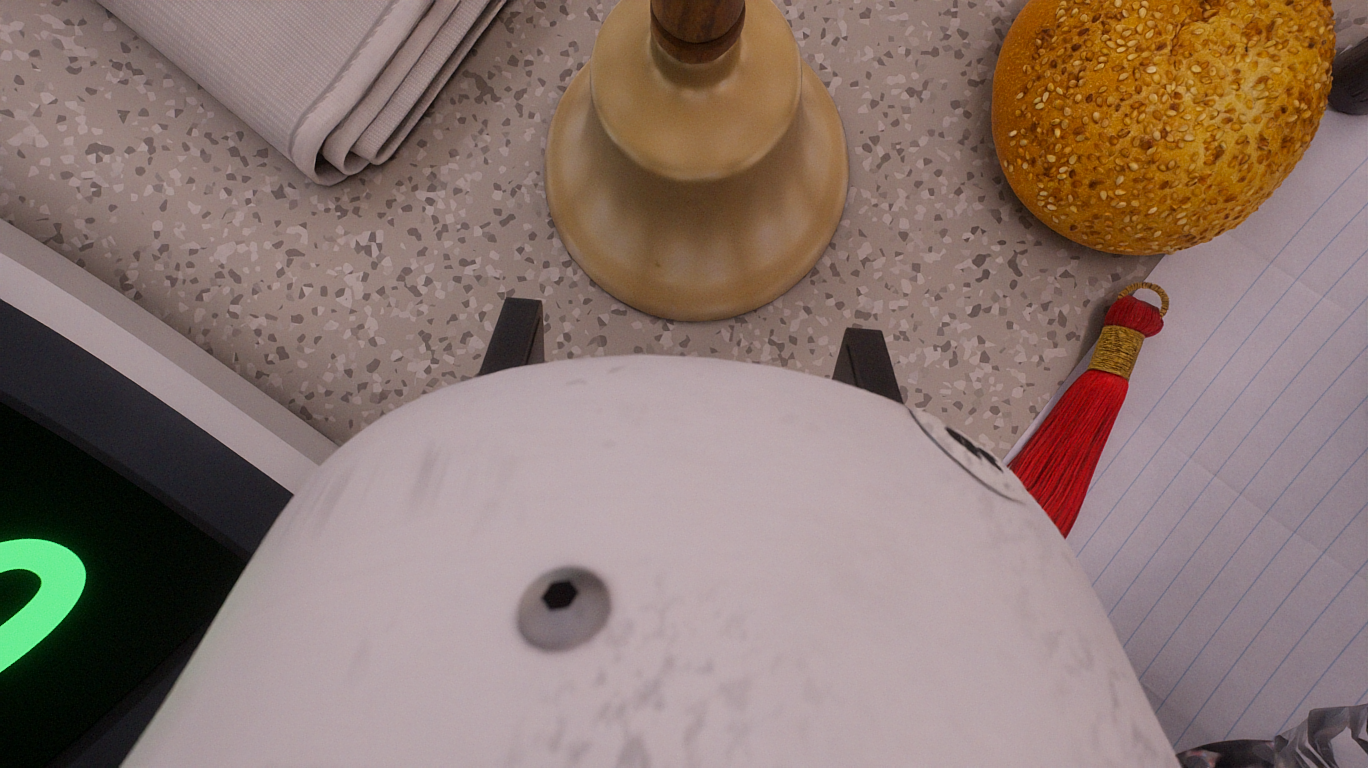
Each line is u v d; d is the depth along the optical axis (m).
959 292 0.211
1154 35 0.181
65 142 0.216
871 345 0.093
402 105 0.204
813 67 0.218
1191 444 0.207
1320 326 0.210
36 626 0.147
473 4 0.204
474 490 0.052
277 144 0.202
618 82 0.159
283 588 0.052
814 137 0.197
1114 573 0.204
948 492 0.057
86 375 0.168
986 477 0.062
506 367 0.083
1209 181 0.183
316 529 0.055
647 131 0.158
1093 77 0.183
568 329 0.211
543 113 0.217
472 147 0.216
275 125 0.198
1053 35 0.190
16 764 0.139
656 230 0.186
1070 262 0.212
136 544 0.156
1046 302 0.211
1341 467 0.206
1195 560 0.204
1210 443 0.207
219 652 0.051
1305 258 0.211
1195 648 0.202
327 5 0.197
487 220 0.214
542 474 0.052
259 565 0.057
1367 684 0.201
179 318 0.211
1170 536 0.204
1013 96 0.196
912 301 0.211
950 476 0.059
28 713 0.142
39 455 0.159
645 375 0.061
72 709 0.143
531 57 0.218
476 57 0.218
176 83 0.218
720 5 0.128
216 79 0.200
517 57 0.218
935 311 0.211
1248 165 0.182
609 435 0.055
